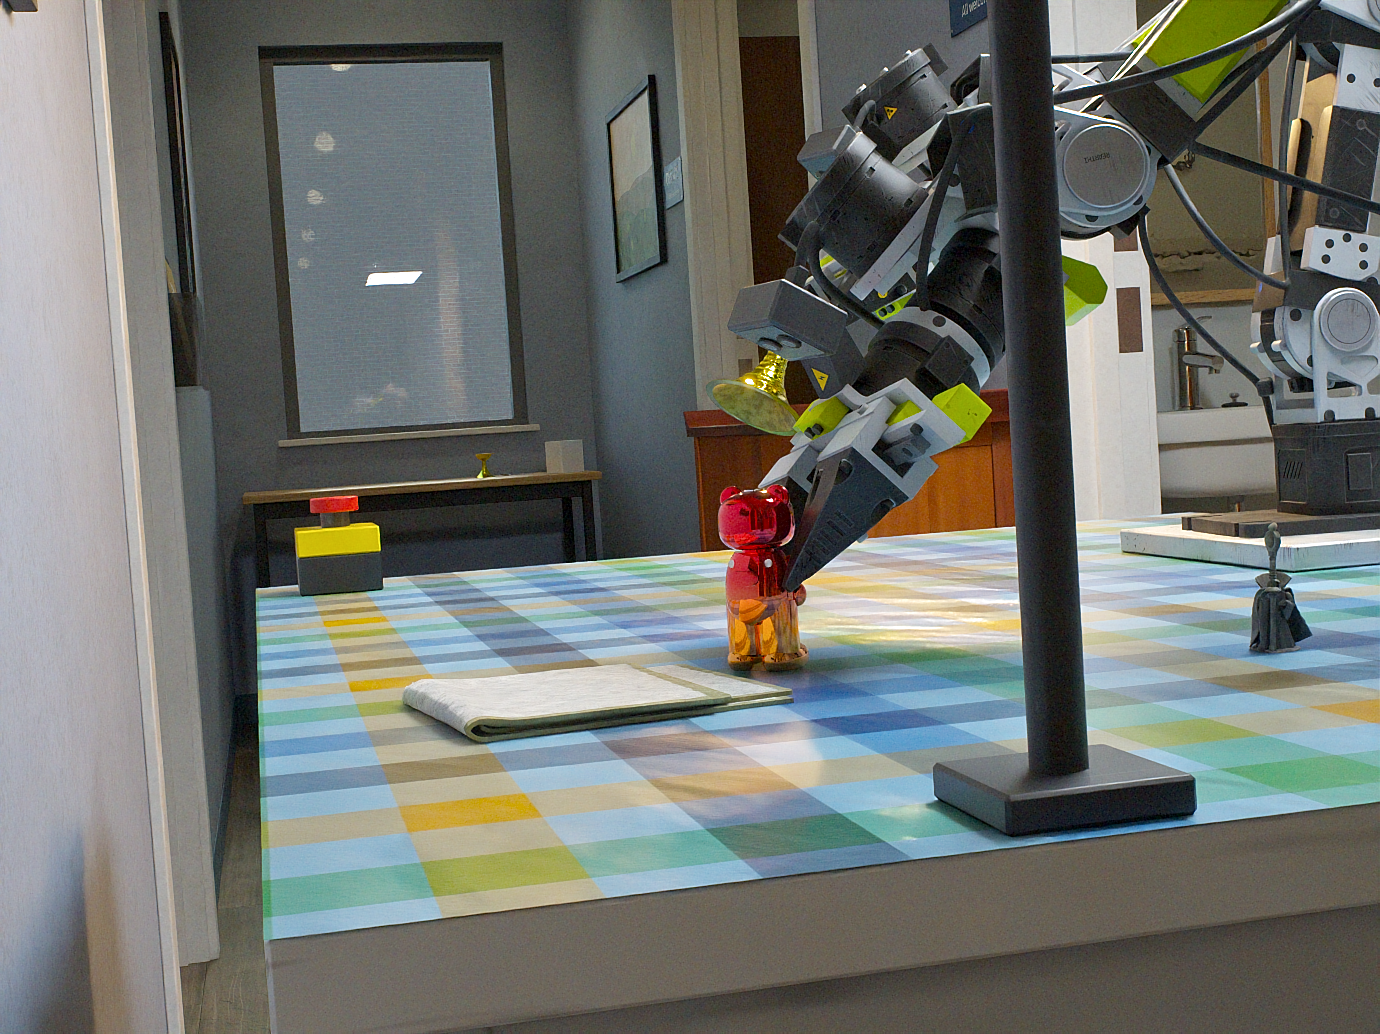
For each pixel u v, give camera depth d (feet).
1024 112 1.771
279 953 1.535
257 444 19.752
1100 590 3.835
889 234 3.074
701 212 15.045
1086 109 3.170
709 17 14.957
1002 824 1.730
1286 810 1.759
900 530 8.276
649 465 17.722
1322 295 4.261
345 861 1.801
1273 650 2.787
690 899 1.615
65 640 4.886
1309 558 3.945
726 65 15.044
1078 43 8.258
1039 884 1.692
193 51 19.451
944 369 2.998
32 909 3.926
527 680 2.825
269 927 1.571
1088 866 1.703
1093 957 1.743
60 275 5.460
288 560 19.871
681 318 15.900
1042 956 1.731
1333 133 4.249
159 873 7.218
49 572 4.658
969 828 1.770
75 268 5.929
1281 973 1.790
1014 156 1.777
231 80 19.548
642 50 16.626
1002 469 8.406
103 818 5.495
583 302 20.480
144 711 7.182
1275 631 2.789
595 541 18.885
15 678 3.937
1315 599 3.435
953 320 3.092
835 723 2.413
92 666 5.514
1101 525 5.725
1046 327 1.782
